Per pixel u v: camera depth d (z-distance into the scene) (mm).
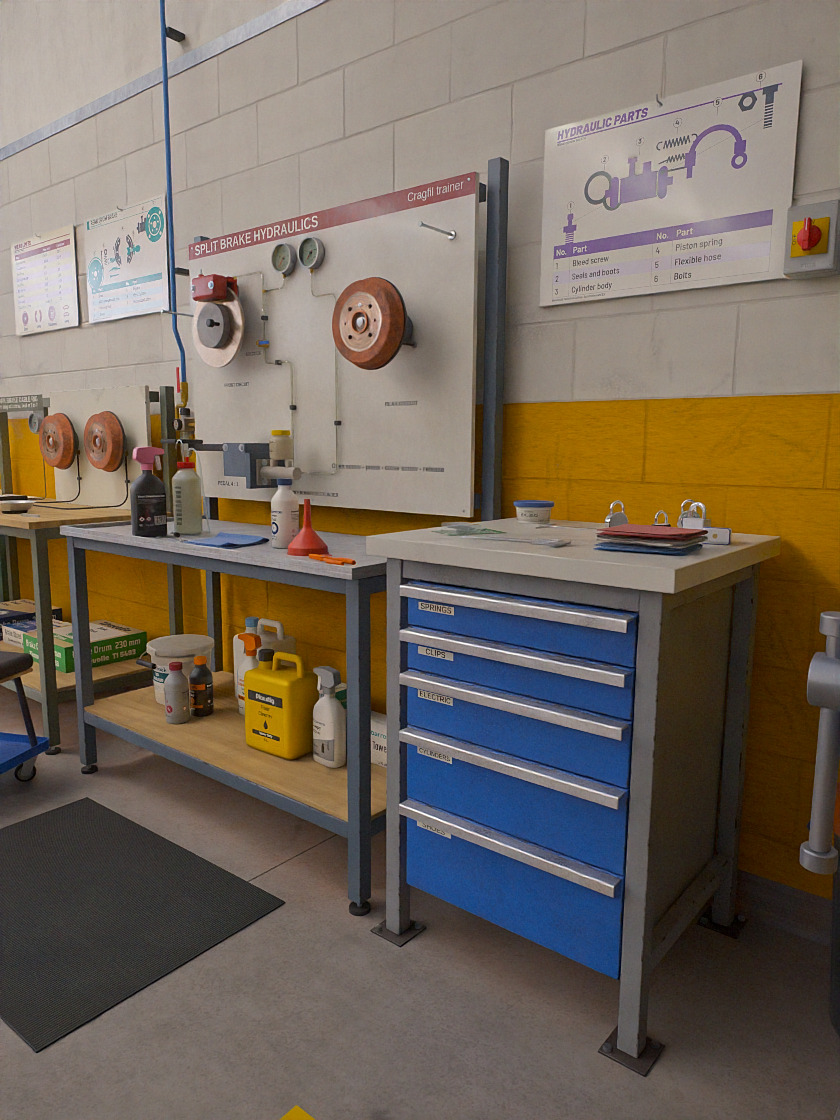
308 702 2159
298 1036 1460
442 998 1563
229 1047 1432
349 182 2378
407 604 1657
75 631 2536
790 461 1688
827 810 489
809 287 1627
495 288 2007
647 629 1300
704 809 1698
